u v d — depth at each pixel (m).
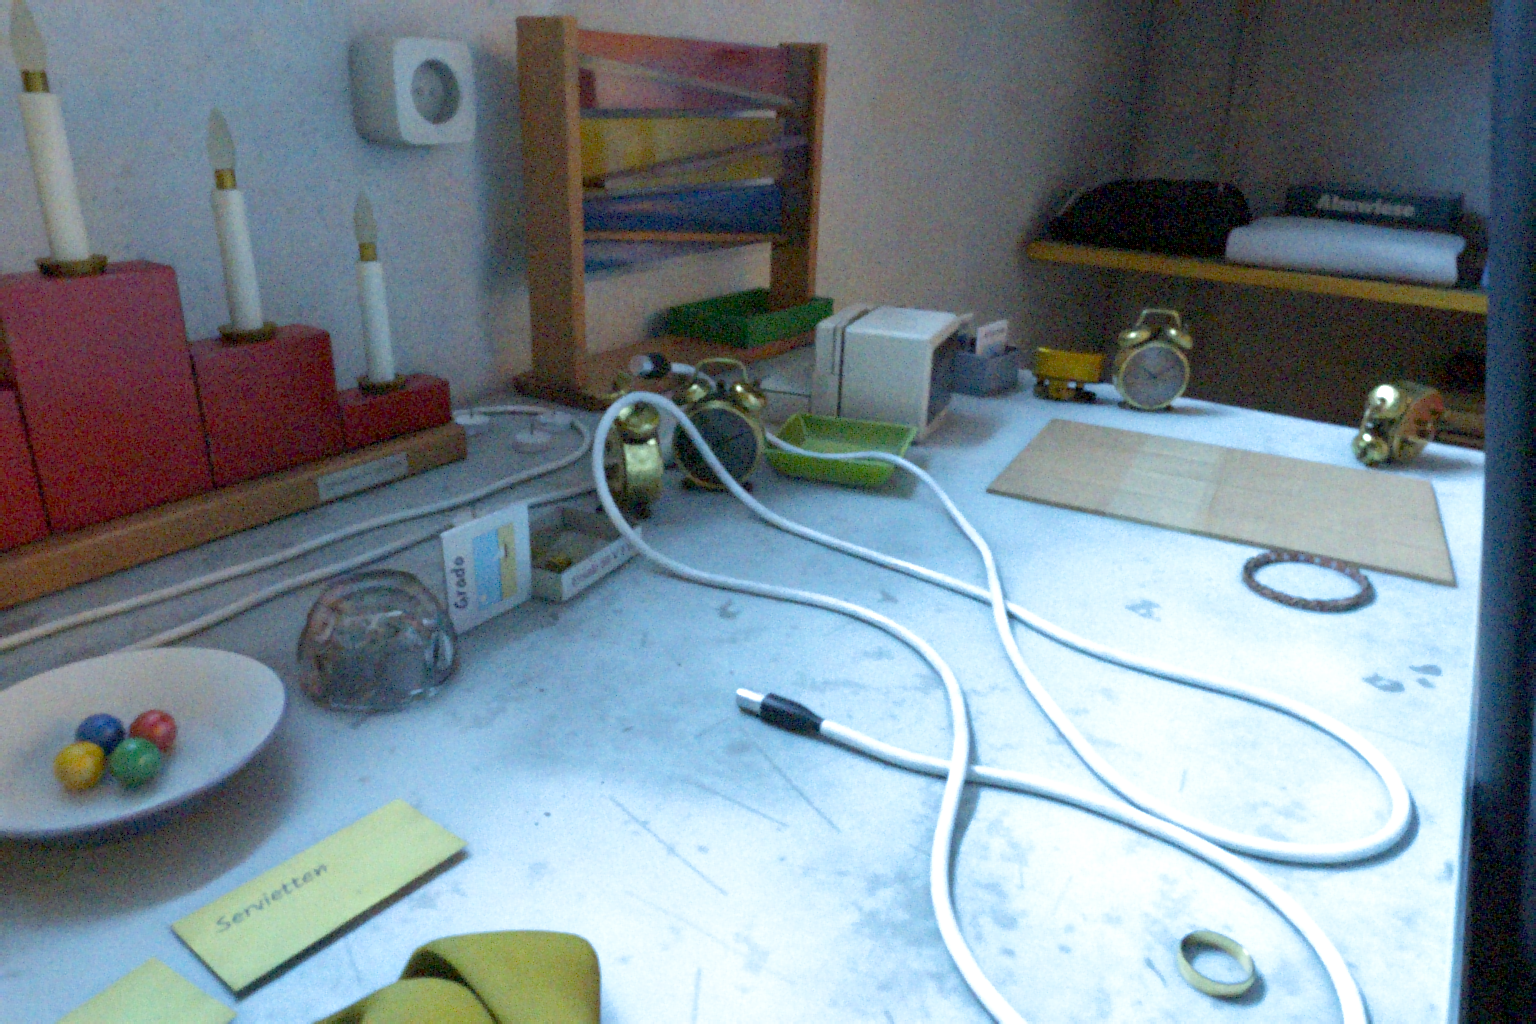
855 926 0.305
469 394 0.817
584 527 0.555
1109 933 0.305
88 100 0.548
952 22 1.335
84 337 0.474
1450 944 0.306
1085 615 0.494
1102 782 0.373
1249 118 1.979
